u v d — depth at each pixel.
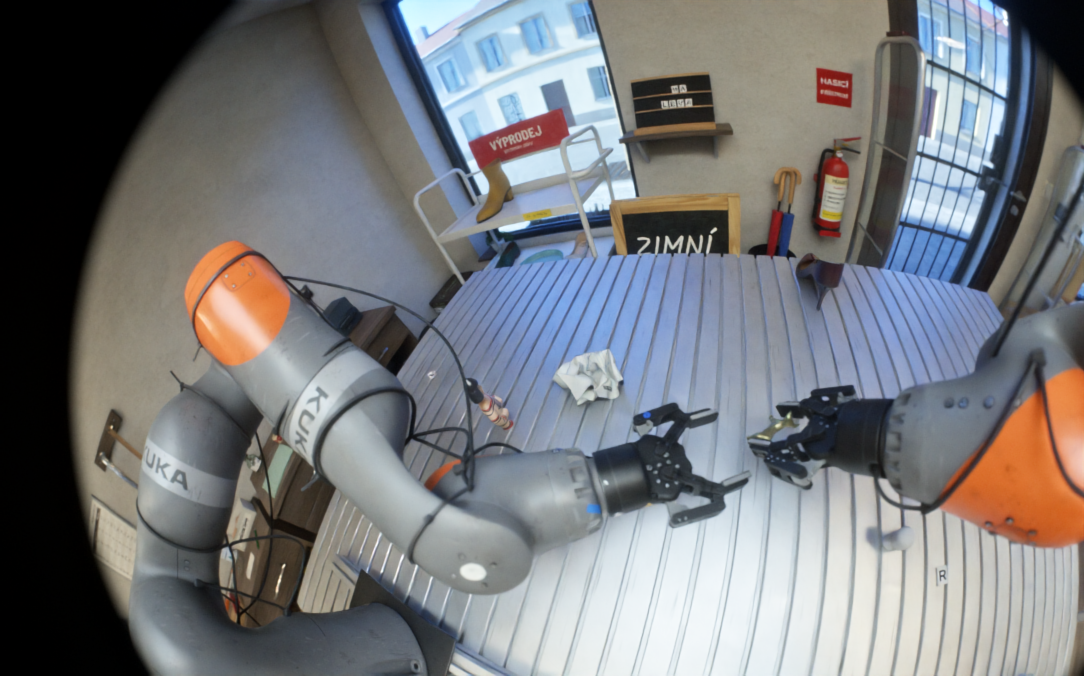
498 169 1.109
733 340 0.617
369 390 0.224
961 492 0.115
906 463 0.162
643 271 0.828
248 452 0.729
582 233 1.407
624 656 0.332
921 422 0.154
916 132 0.416
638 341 0.671
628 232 1.141
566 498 0.269
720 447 0.491
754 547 0.387
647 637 0.352
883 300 0.592
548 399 0.630
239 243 0.139
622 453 0.309
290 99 0.489
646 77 0.802
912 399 0.171
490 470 0.271
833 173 0.825
